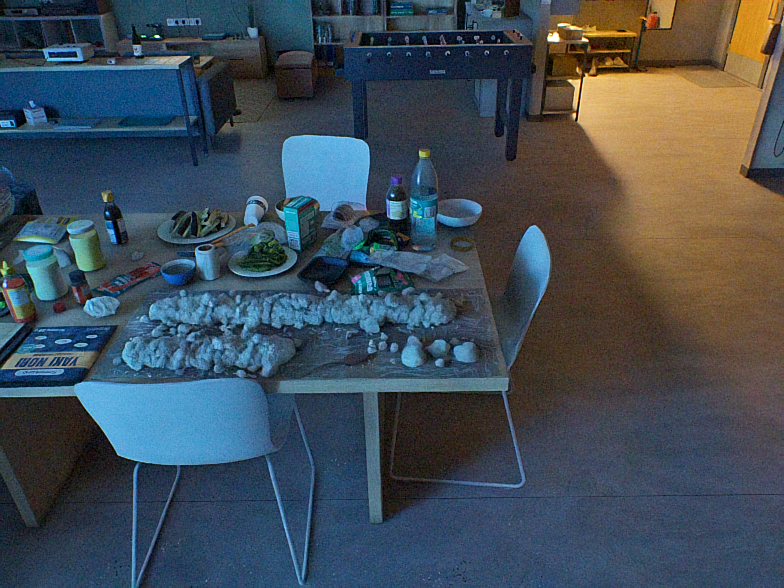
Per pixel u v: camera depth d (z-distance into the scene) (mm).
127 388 1408
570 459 2283
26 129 4975
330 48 8137
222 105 5540
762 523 2030
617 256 3647
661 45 8168
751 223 4010
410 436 2397
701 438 2365
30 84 5147
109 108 5255
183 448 1576
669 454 2297
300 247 2069
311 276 1930
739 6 7554
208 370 1536
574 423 2446
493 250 3737
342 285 1887
